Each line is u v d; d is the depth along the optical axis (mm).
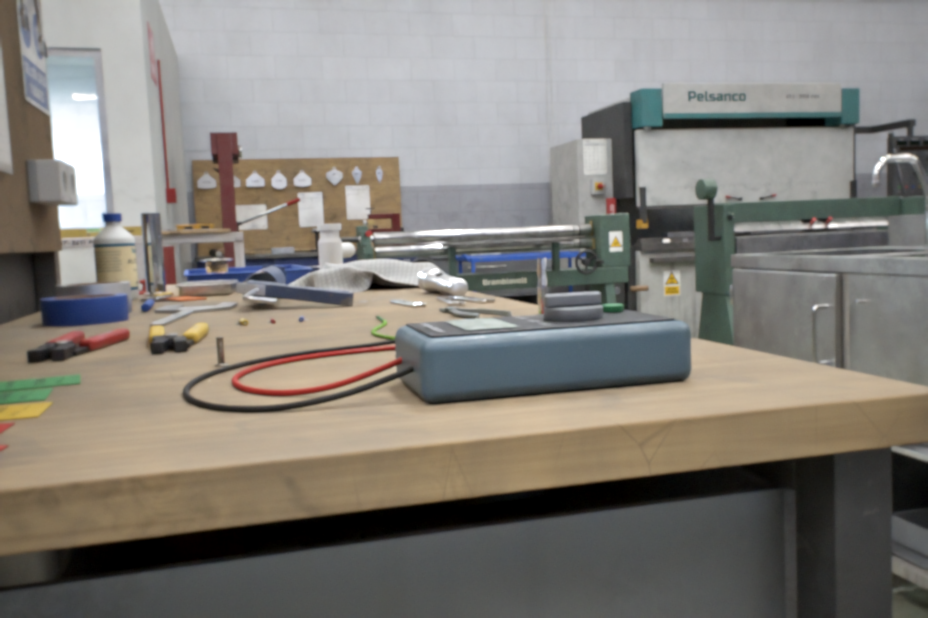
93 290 1308
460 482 433
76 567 570
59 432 491
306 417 503
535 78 8208
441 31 7943
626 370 551
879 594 529
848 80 9092
